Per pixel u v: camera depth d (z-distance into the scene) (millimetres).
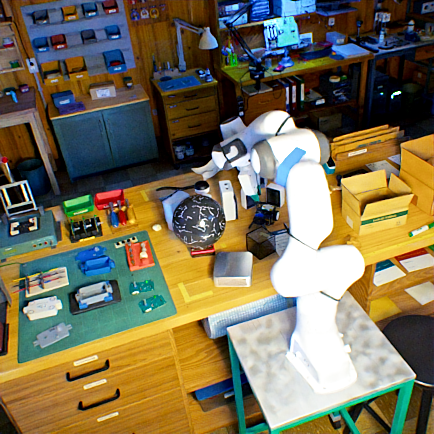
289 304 1840
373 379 1344
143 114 4014
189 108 3902
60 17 3772
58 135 3871
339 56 3953
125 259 1790
